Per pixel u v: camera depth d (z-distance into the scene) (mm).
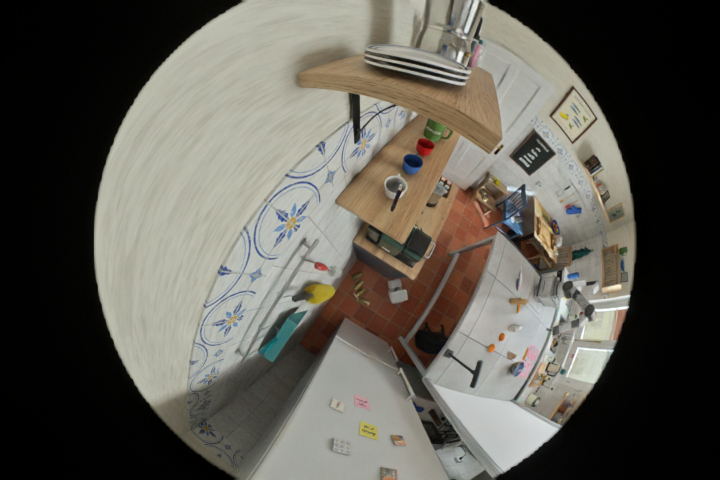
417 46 102
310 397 341
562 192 864
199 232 124
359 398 451
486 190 1919
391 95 96
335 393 425
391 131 460
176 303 103
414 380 1026
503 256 943
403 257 913
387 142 497
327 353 714
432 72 75
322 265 460
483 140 85
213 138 85
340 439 199
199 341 150
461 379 706
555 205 1077
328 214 452
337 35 80
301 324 1031
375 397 500
